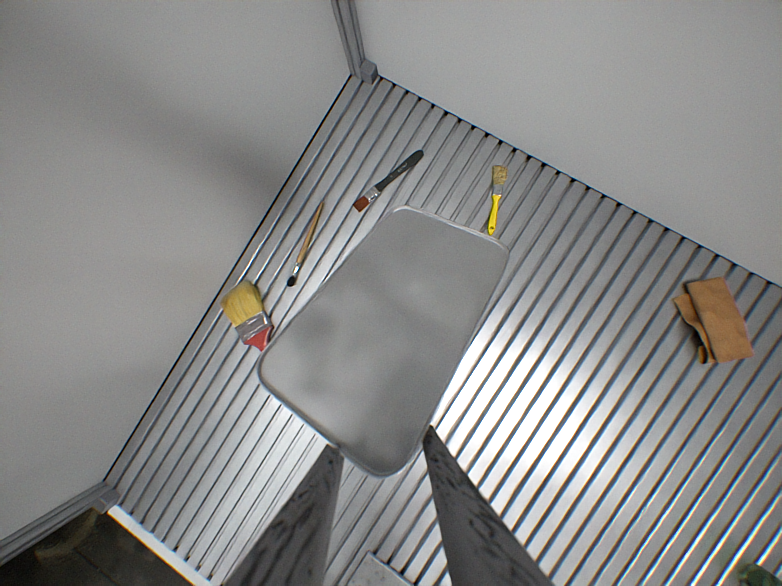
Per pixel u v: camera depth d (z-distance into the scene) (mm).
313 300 105
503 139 523
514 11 324
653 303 491
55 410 401
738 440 471
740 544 469
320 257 560
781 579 457
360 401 84
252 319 550
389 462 75
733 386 473
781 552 458
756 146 311
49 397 382
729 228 424
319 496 59
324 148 565
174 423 578
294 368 91
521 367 510
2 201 244
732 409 476
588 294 502
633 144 388
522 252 517
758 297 480
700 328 467
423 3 376
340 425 81
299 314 102
